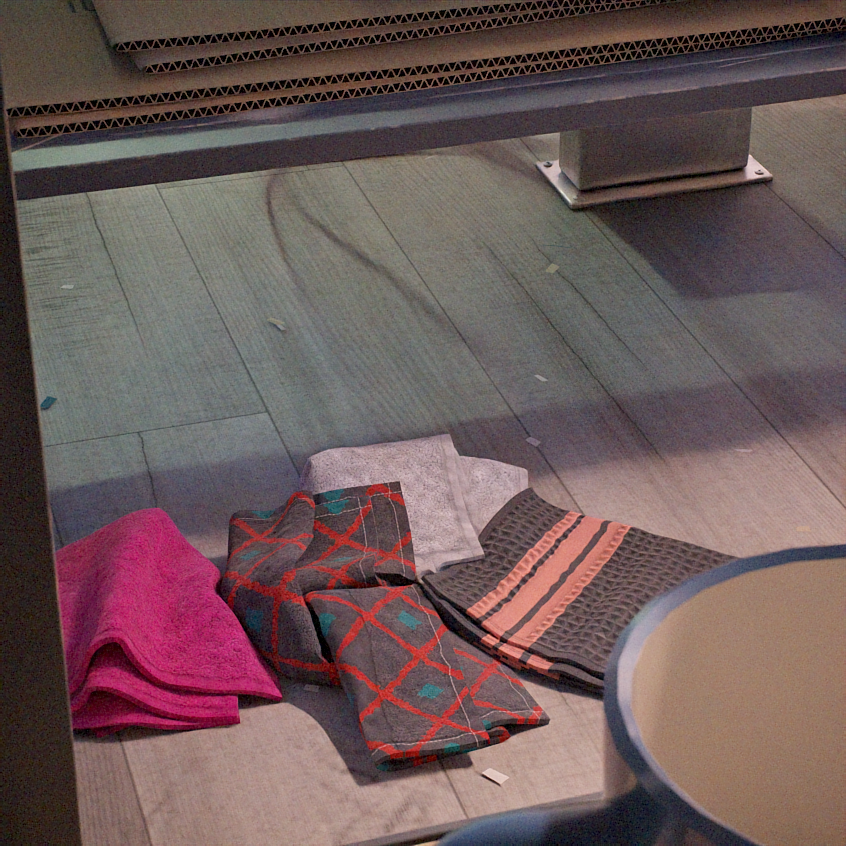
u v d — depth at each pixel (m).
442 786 1.347
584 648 1.441
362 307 1.893
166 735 1.392
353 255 1.981
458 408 1.743
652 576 1.509
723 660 0.369
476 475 1.591
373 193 2.095
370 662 1.402
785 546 1.570
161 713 1.390
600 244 1.995
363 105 1.477
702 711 0.371
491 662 1.439
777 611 0.370
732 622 0.367
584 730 1.392
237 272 1.953
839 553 0.368
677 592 0.357
